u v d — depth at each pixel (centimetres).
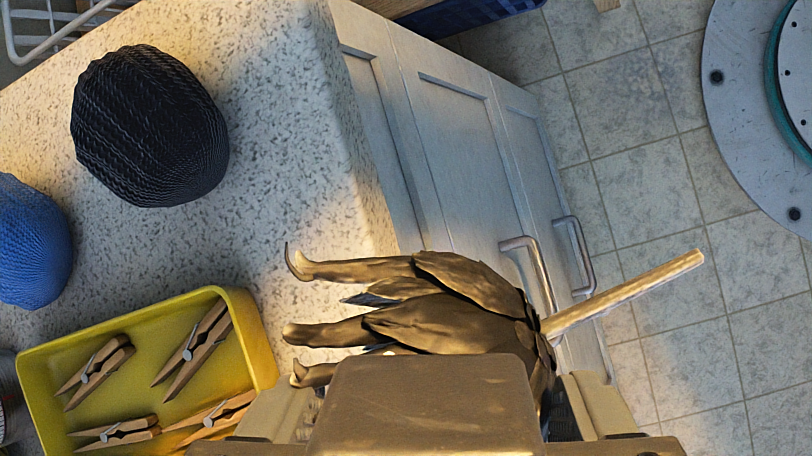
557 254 92.6
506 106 86.8
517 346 19.9
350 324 19.1
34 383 39.1
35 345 41.6
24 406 40.2
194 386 36.7
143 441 38.4
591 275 93.4
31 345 41.7
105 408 39.2
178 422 36.1
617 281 117.5
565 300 89.3
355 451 9.1
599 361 101.8
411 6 84.5
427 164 52.5
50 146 39.7
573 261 102.9
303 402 17.2
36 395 38.9
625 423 15.2
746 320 110.3
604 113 116.1
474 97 74.2
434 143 54.9
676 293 114.2
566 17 116.8
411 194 48.5
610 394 16.8
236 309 32.7
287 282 34.7
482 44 122.2
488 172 70.5
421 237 48.5
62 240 37.1
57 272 36.8
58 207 38.9
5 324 42.6
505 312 20.1
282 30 33.7
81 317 39.8
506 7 110.8
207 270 36.2
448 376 11.3
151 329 37.3
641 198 115.1
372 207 34.3
